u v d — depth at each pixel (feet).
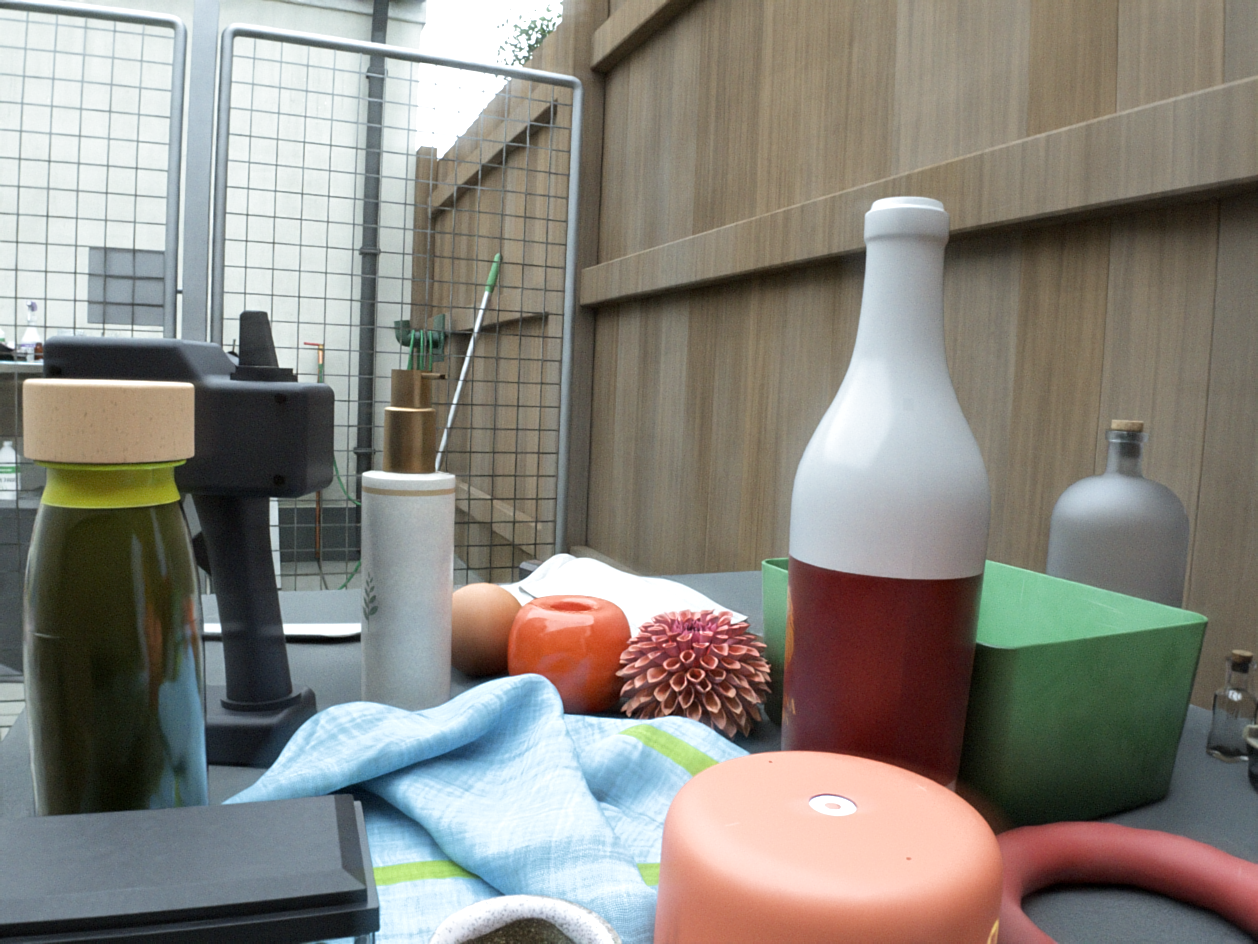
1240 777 1.515
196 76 5.073
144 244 11.744
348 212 12.780
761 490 4.595
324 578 12.012
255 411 1.394
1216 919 1.067
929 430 1.095
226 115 5.197
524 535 8.071
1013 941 0.912
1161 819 1.357
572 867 1.035
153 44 11.509
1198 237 2.399
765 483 4.564
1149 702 1.345
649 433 5.900
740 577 3.175
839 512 1.109
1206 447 2.366
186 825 0.731
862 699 1.107
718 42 5.031
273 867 0.677
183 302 5.179
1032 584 1.752
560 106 6.779
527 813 1.161
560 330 6.734
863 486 1.092
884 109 3.688
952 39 3.305
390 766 1.253
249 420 1.395
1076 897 1.132
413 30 12.867
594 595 2.530
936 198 3.198
